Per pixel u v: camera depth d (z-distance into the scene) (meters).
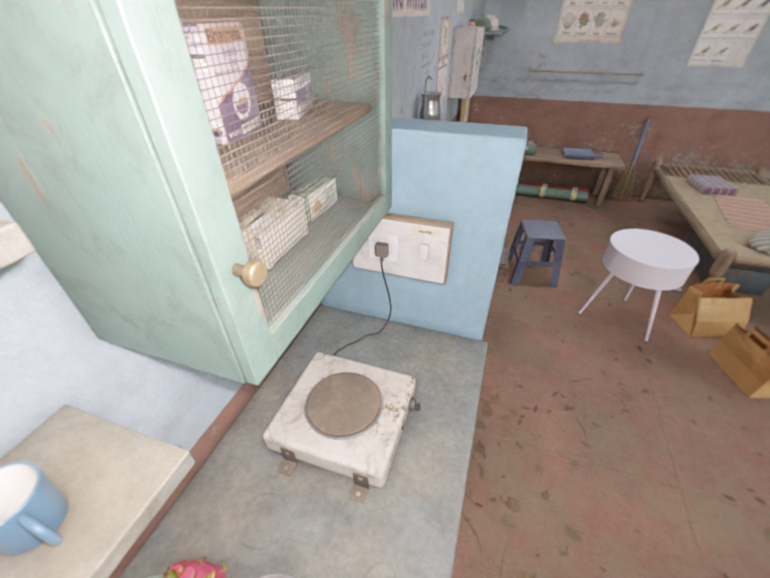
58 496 0.388
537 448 1.729
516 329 2.368
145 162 0.297
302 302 0.539
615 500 1.543
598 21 3.263
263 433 0.806
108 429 0.479
